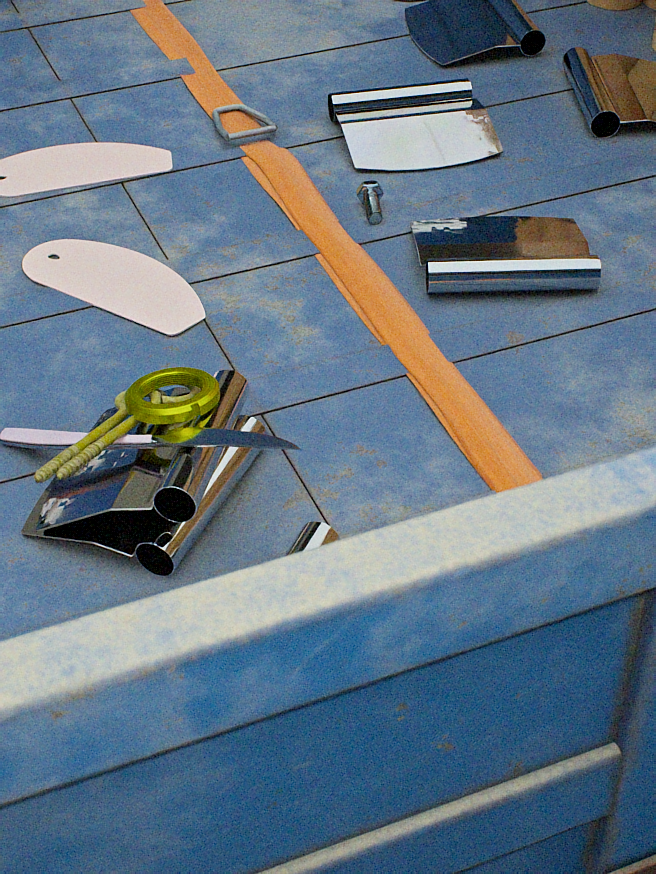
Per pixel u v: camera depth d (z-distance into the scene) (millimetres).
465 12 1341
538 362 949
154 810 416
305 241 1061
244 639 369
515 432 893
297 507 840
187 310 990
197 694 375
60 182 1125
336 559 388
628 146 1175
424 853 483
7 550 813
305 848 462
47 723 358
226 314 992
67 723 361
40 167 1143
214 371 942
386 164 1142
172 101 1239
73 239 1063
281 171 1134
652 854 547
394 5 1394
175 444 803
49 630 369
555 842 529
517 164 1153
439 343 962
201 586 381
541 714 469
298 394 919
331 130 1193
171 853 433
